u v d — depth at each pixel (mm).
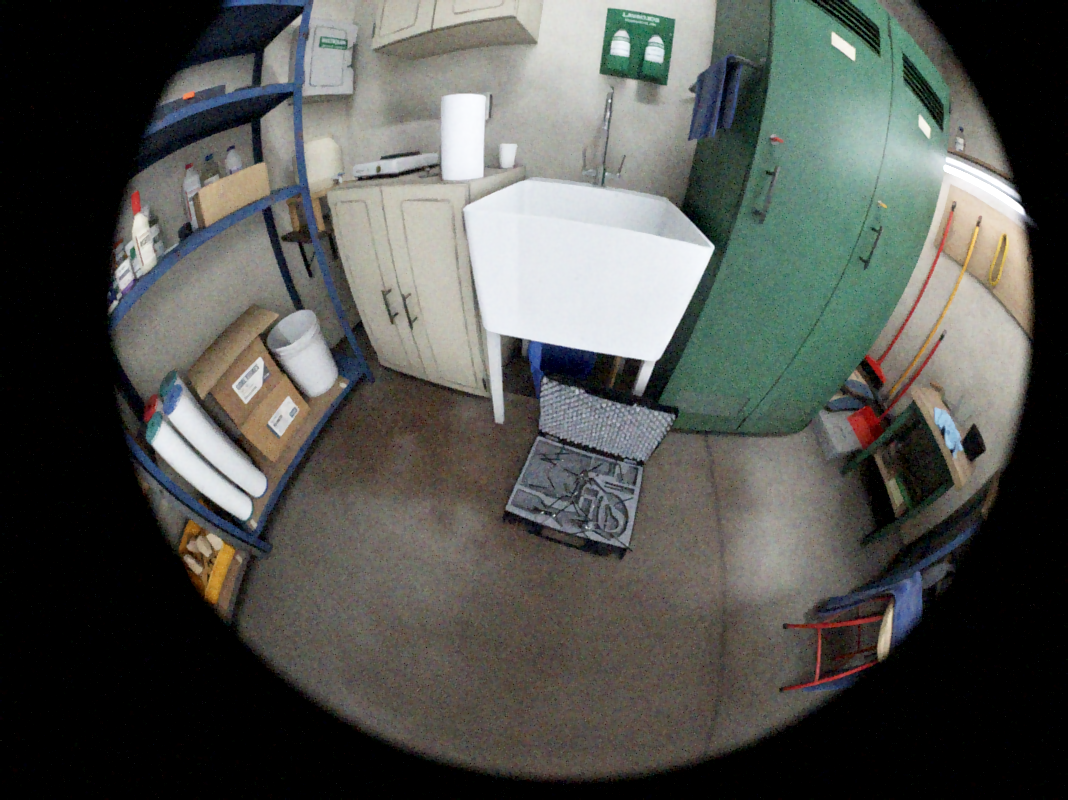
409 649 274
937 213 477
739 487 848
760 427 959
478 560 596
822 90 302
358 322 1398
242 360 433
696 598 504
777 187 471
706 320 705
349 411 922
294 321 800
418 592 453
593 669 322
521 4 473
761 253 568
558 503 767
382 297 832
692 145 856
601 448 916
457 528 670
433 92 835
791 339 689
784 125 387
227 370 367
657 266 531
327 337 1143
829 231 486
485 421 1041
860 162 357
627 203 907
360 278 800
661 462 960
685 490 856
